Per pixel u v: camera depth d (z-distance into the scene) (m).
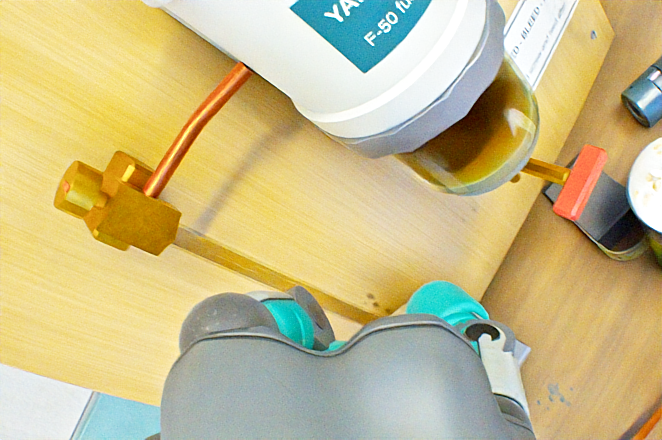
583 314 0.419
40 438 0.421
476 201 0.437
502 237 0.477
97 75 0.237
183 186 0.284
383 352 0.109
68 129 0.237
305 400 0.103
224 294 0.128
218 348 0.111
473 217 0.441
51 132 0.233
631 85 0.422
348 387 0.108
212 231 0.303
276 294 0.147
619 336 0.391
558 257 0.454
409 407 0.102
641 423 0.351
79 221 0.255
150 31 0.245
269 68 0.198
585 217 0.425
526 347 0.412
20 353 0.256
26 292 0.249
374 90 0.201
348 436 0.100
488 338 0.172
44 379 0.409
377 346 0.111
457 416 0.102
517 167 0.267
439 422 0.101
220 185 0.297
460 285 0.463
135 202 0.216
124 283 0.281
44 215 0.243
